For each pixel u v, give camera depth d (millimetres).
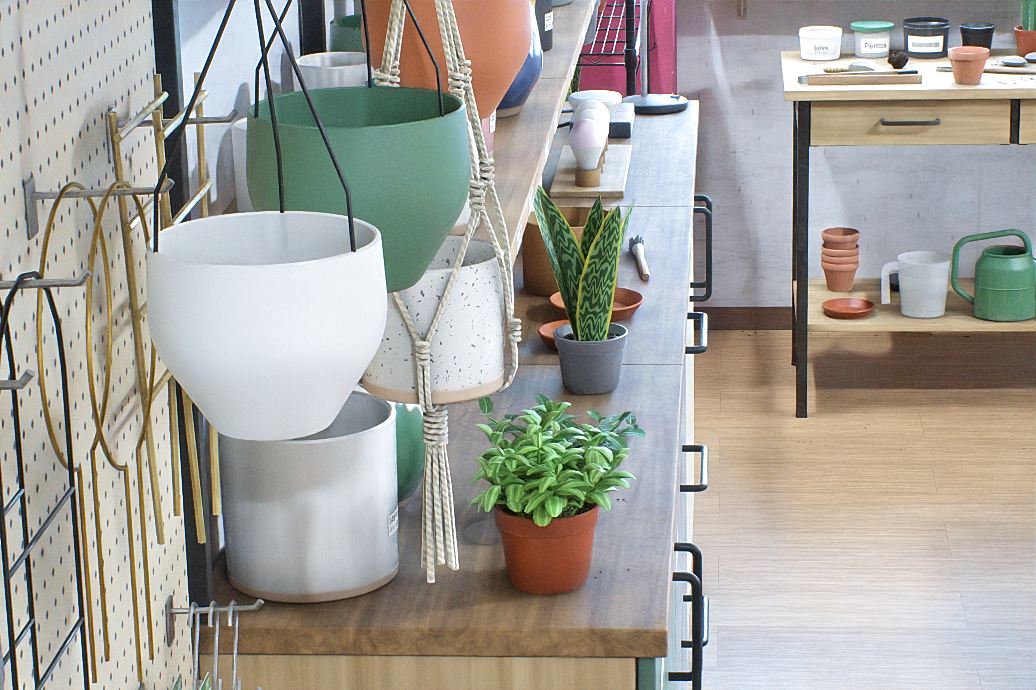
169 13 2389
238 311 1267
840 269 6188
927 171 6558
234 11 2842
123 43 2227
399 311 1998
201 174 2253
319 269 1271
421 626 2538
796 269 6328
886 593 4959
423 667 2551
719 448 5803
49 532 1984
